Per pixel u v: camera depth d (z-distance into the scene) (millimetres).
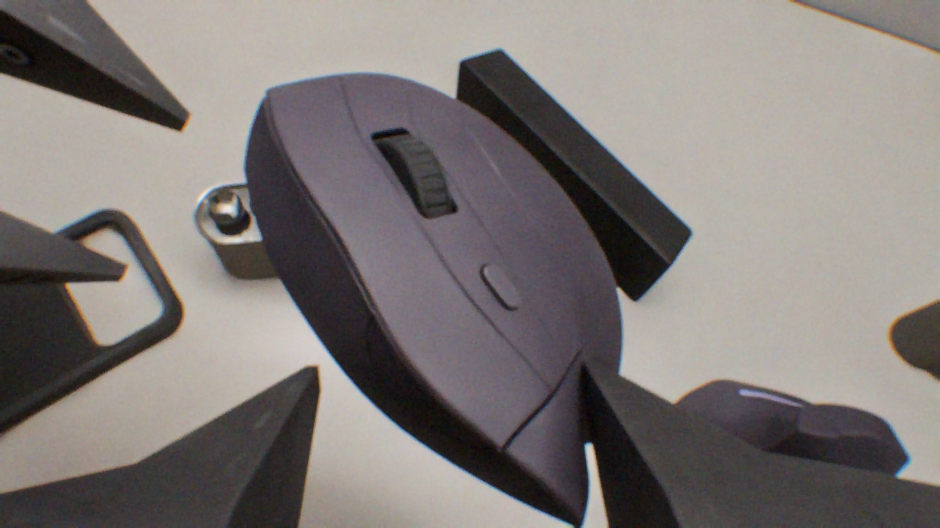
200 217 348
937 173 454
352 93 136
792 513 80
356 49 457
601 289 156
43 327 362
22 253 121
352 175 121
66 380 352
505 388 114
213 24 455
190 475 89
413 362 111
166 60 443
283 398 116
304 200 119
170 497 83
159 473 90
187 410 364
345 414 369
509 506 358
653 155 443
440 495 358
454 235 121
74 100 427
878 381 398
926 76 484
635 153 443
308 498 353
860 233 433
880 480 86
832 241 430
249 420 107
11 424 351
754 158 448
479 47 465
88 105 426
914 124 468
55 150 414
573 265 142
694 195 435
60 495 84
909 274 425
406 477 360
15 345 358
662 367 392
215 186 351
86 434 356
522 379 116
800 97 469
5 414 344
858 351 404
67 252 126
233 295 389
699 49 478
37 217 397
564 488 112
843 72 480
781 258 423
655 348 396
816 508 80
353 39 459
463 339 114
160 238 398
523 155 151
